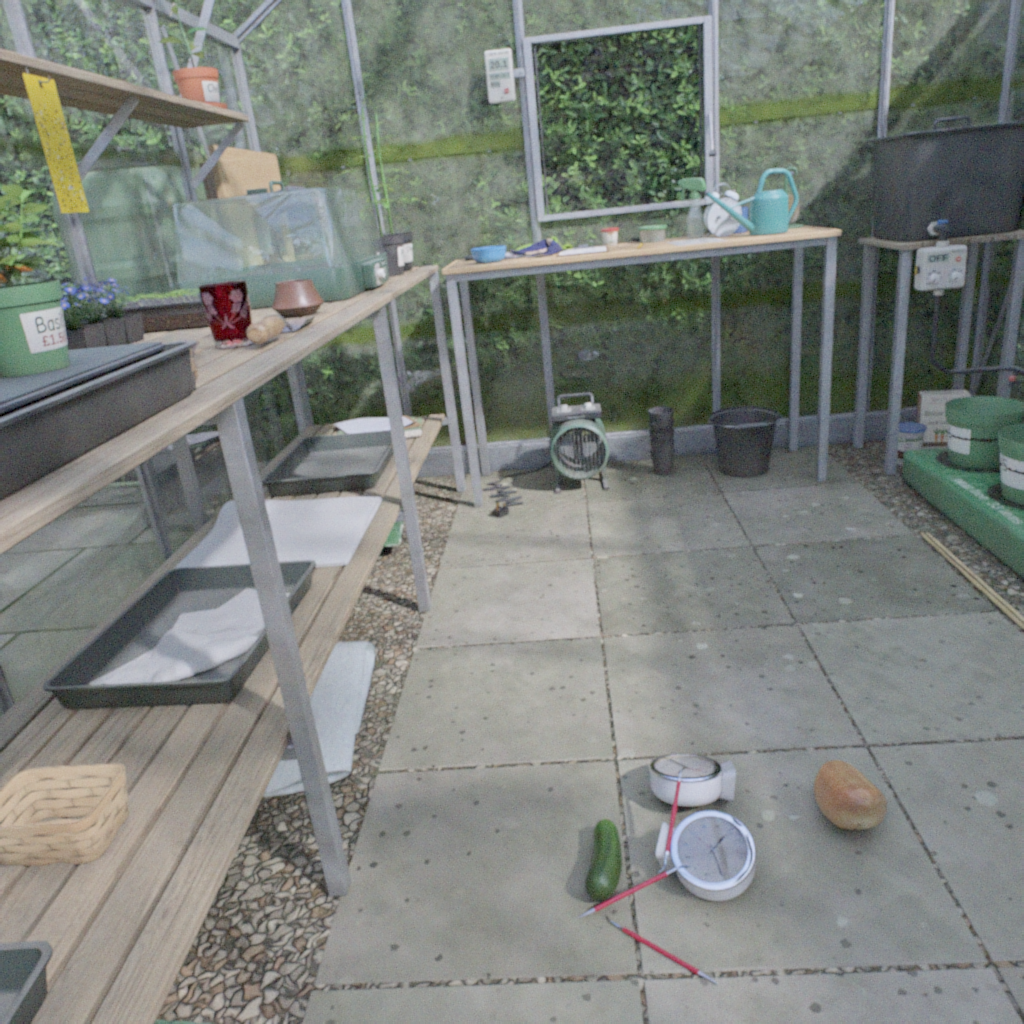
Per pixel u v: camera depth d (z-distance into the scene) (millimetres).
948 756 1399
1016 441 2173
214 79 2059
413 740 1589
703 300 3120
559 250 2613
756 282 3110
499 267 2460
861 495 2538
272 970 1133
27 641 2162
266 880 1290
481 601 2115
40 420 660
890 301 3101
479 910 1191
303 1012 1068
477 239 3045
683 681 1687
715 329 2908
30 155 3044
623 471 2977
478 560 2360
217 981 1125
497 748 1540
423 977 1097
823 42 2773
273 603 1058
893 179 2475
